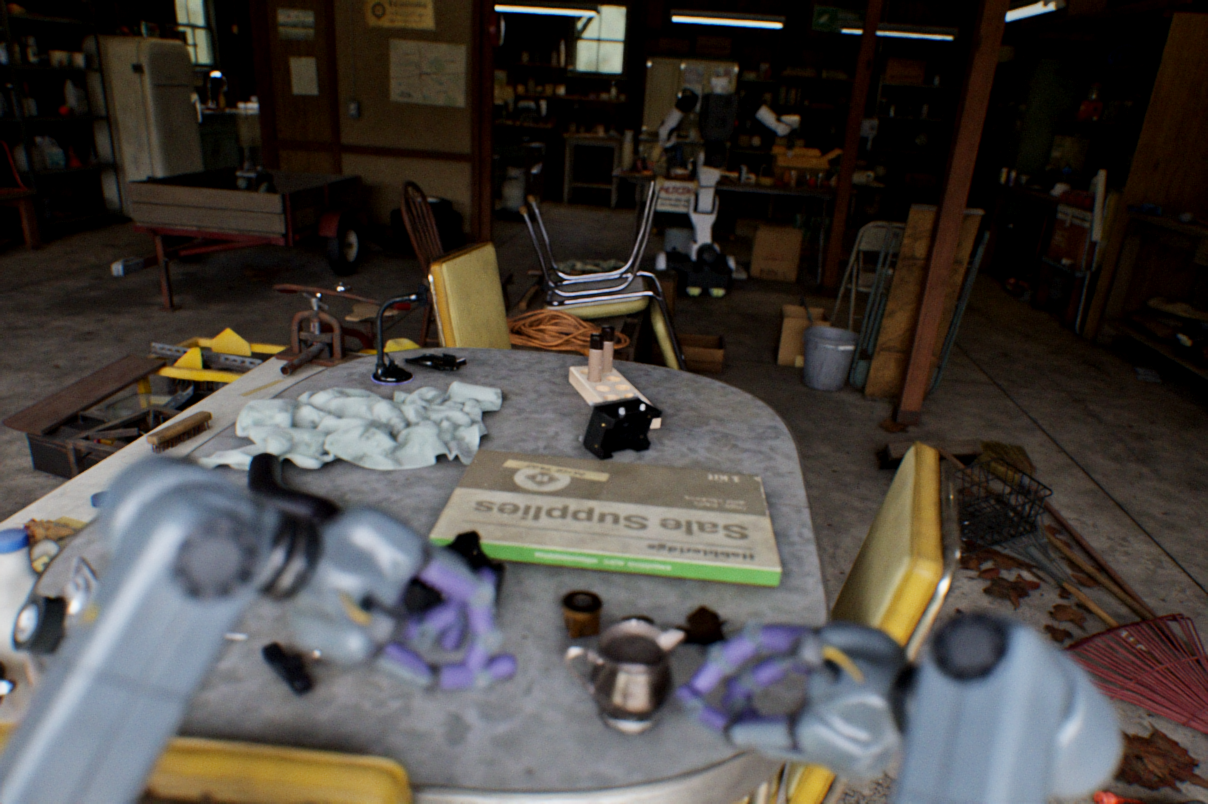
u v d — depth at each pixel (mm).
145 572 416
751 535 1074
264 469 1129
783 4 9276
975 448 3231
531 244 7259
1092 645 2061
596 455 1344
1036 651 451
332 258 5495
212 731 736
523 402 1553
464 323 2312
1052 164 6917
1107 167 6557
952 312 3749
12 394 3351
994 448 3381
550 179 10198
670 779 719
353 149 6754
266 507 522
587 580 1005
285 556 530
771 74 9643
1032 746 436
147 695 422
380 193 6882
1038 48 8129
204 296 4955
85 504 1695
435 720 768
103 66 6614
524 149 9596
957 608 2342
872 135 5652
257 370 2514
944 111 9485
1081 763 475
